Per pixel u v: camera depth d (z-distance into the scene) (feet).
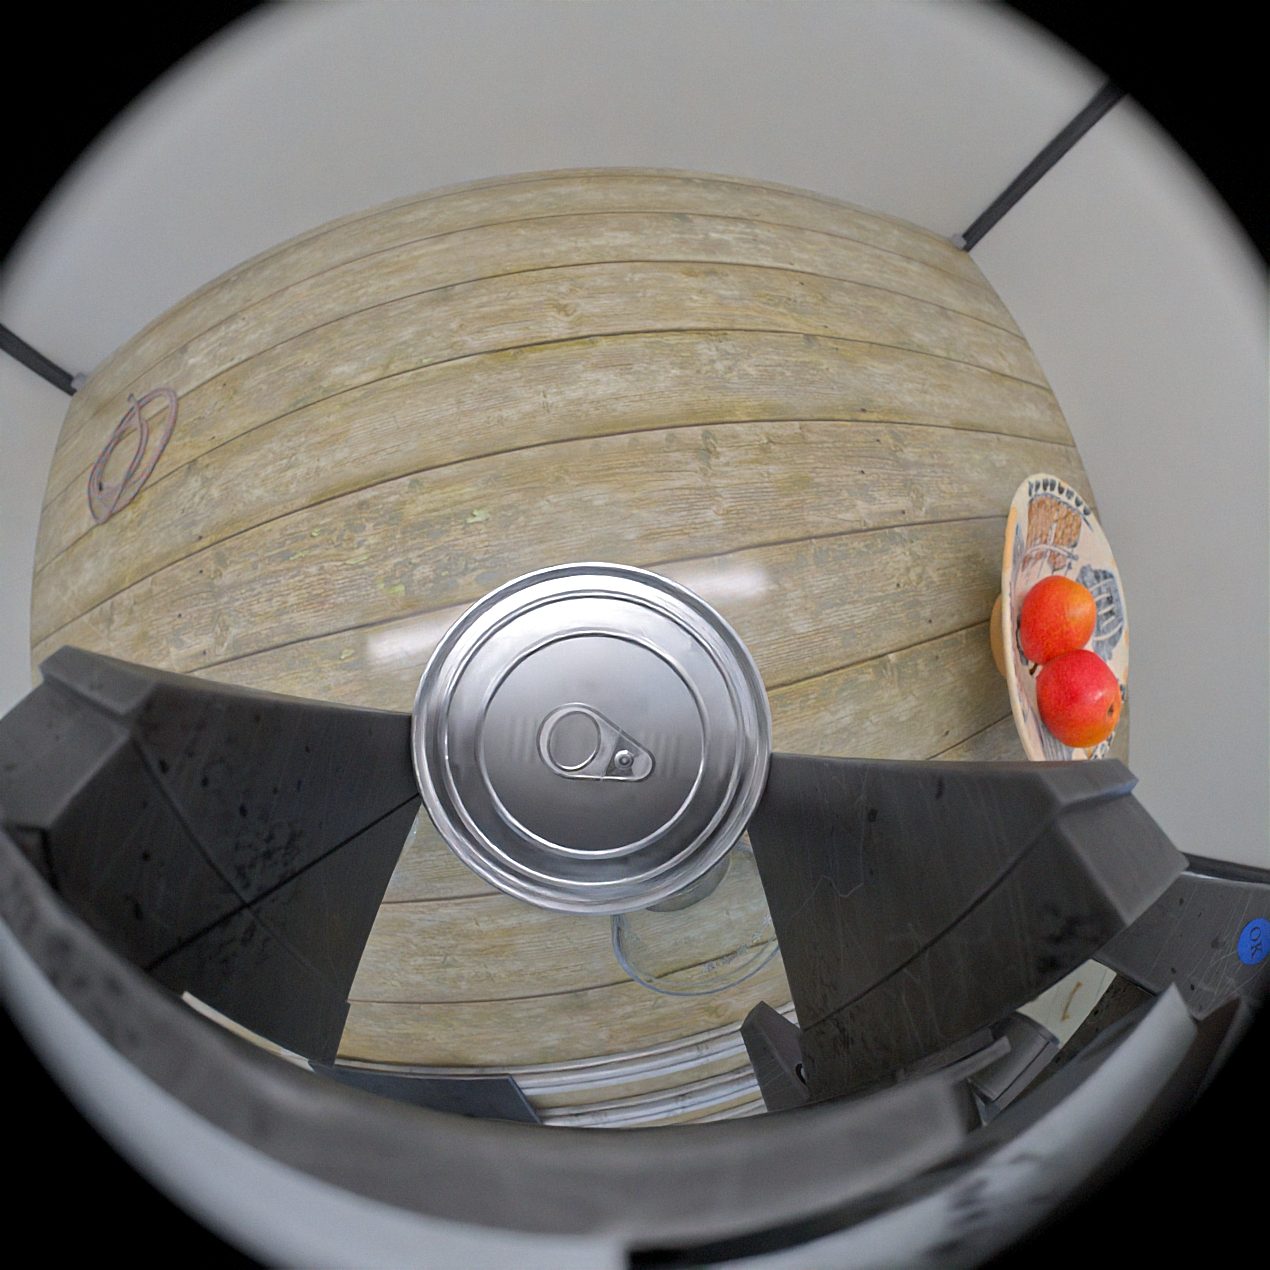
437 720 0.294
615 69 0.557
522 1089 0.665
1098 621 0.857
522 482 0.857
